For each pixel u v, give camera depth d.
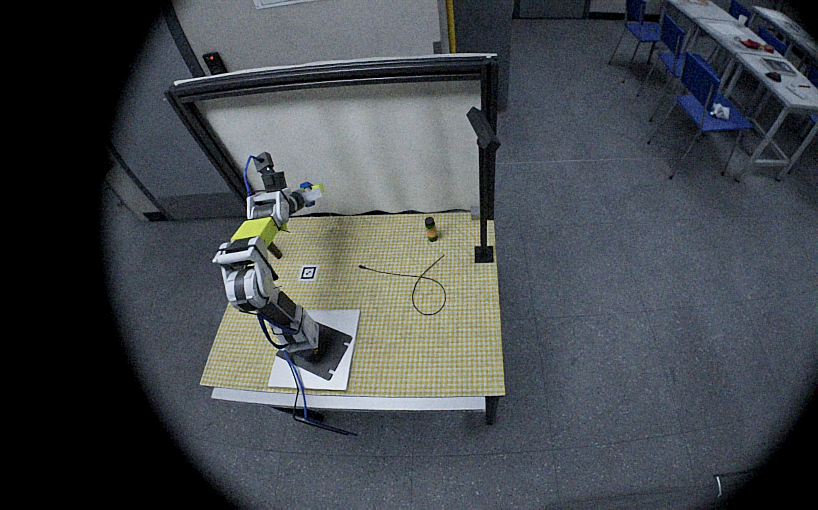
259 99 0.823
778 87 1.887
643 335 1.676
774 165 2.252
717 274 1.885
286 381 0.817
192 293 1.847
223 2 1.175
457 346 0.890
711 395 1.467
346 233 1.136
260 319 0.625
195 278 1.914
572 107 2.979
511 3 2.261
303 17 1.271
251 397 0.801
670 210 2.203
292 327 0.742
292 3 1.219
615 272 1.915
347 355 0.864
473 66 0.726
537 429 1.421
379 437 1.404
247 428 1.400
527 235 2.092
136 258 2.003
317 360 0.836
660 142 2.660
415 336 0.909
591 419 1.438
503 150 2.615
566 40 3.900
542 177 2.417
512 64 3.508
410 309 0.959
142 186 1.923
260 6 1.210
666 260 1.957
